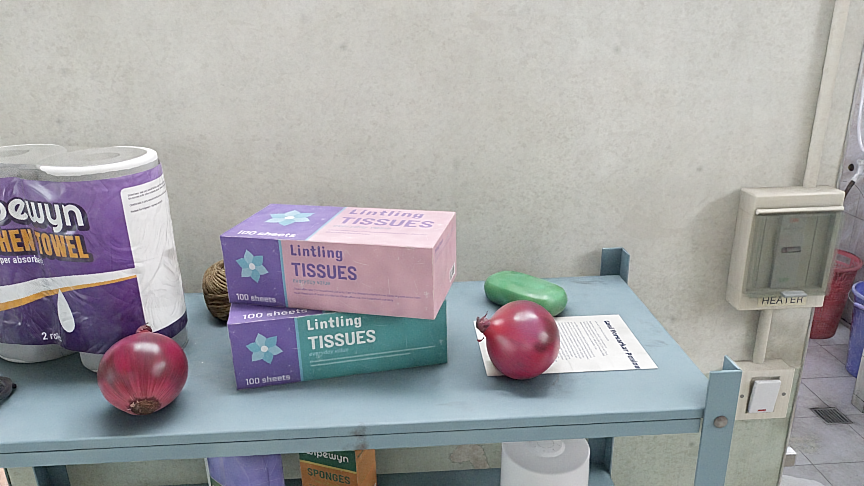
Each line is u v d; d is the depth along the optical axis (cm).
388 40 80.7
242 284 66.2
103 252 63.9
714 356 98.4
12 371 70.1
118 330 66.8
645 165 87.7
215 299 78.0
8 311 68.8
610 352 70.4
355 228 65.8
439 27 80.4
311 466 89.5
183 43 79.7
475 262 91.3
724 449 61.9
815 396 307.8
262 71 81.2
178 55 80.1
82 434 59.2
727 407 60.2
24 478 100.2
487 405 61.8
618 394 63.0
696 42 82.5
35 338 69.6
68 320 67.1
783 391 97.1
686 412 60.6
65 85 80.7
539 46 81.7
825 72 83.4
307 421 60.1
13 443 58.4
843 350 347.3
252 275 65.5
